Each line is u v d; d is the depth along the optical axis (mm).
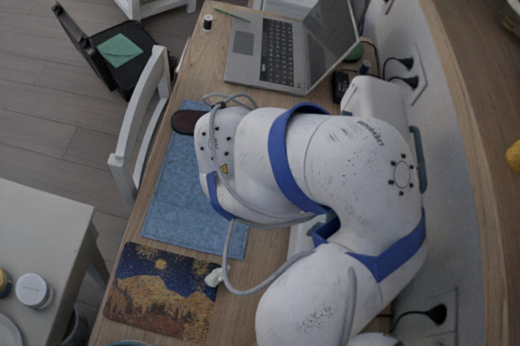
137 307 641
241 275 681
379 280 241
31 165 1645
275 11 1168
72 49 2078
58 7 1621
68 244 686
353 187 247
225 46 1034
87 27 2191
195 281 672
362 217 253
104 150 1701
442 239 559
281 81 949
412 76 799
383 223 244
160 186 780
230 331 620
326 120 291
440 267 539
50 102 1854
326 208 323
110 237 1471
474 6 331
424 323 529
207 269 685
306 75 951
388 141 241
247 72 962
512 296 154
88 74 1967
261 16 1104
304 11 1142
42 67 1995
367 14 1230
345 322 226
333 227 317
